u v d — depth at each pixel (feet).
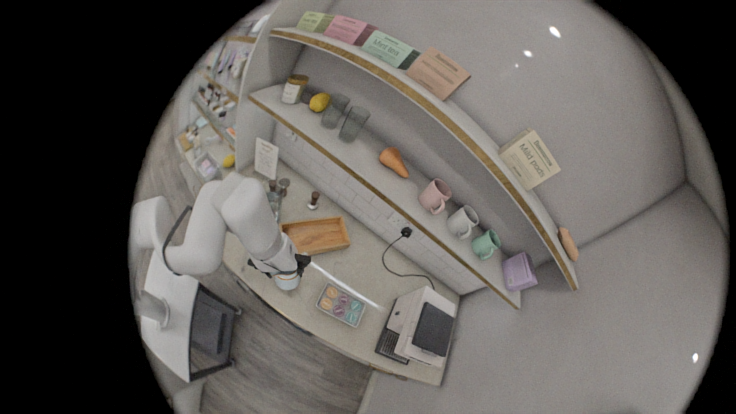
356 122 1.837
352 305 2.370
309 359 3.732
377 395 3.821
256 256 0.743
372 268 2.901
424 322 2.036
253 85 0.827
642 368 0.688
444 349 2.043
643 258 1.259
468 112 1.548
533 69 0.980
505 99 1.333
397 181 1.858
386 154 1.664
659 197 1.106
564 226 2.162
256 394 2.251
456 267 3.319
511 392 1.835
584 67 0.684
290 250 1.032
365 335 2.380
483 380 2.284
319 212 2.631
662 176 0.897
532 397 1.576
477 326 3.117
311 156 2.278
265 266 0.948
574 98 1.022
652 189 1.128
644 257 1.248
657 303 0.872
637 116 0.684
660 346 0.606
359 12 0.645
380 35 0.727
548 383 1.553
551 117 1.293
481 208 2.384
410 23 0.829
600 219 1.857
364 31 0.703
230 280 2.972
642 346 0.831
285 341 3.517
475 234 2.435
